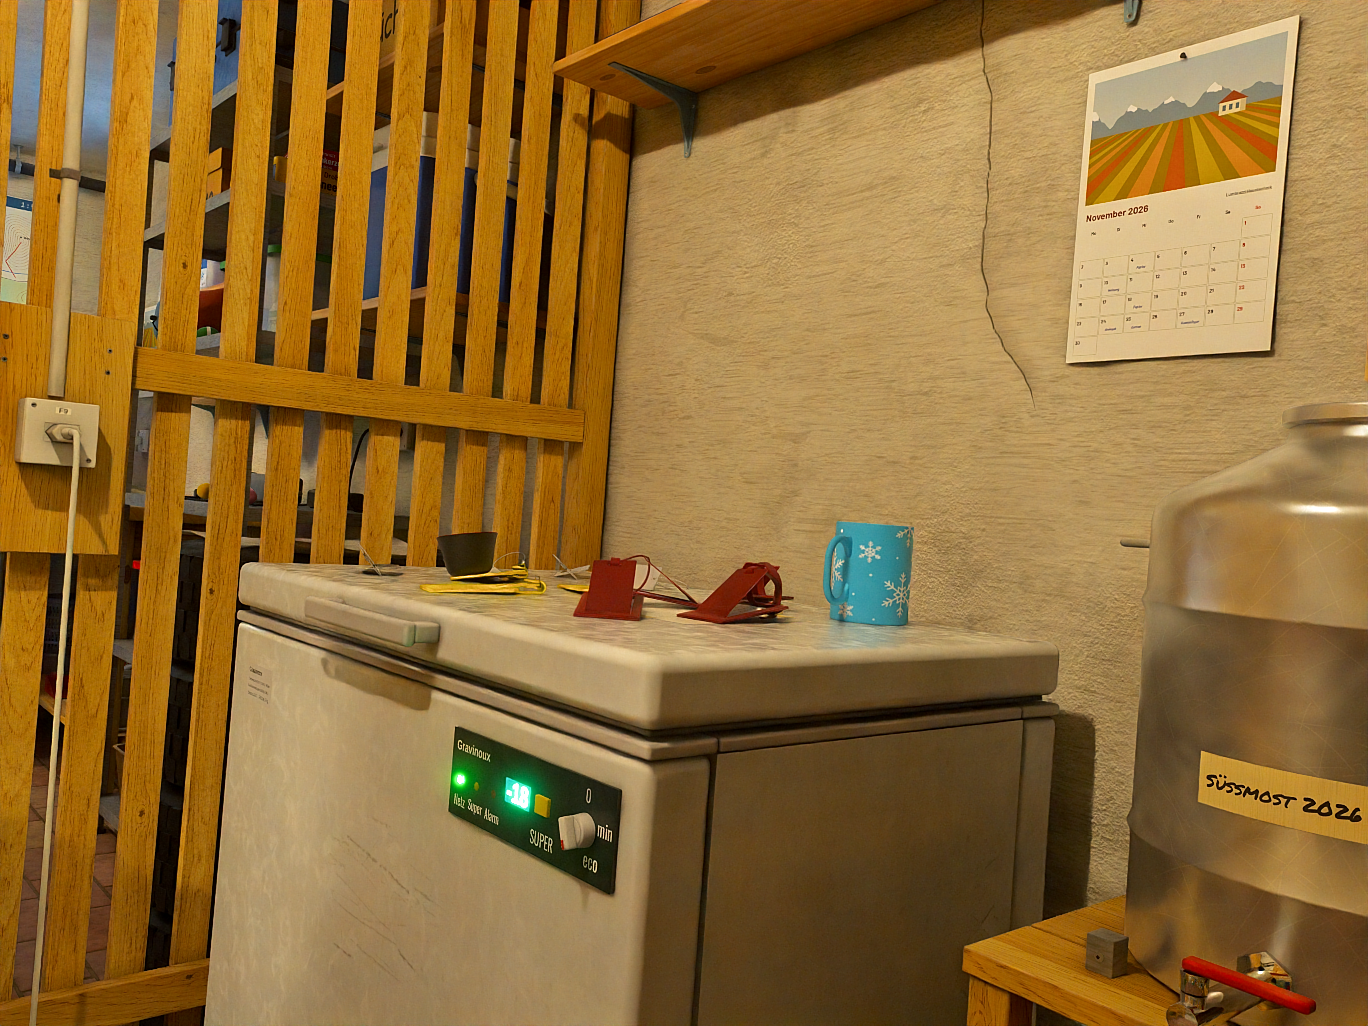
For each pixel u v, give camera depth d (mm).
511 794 1022
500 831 1033
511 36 1970
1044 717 1272
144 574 1618
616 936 901
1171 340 1294
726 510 1867
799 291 1767
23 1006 1525
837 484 1683
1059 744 1377
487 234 1956
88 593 1572
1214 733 874
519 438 2017
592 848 925
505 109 1968
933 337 1562
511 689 1064
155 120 4073
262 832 1478
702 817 925
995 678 1194
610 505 2118
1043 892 1277
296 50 1739
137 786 1626
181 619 1915
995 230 1491
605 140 2078
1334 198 1183
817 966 1027
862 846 1062
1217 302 1257
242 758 1550
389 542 1862
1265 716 840
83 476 1522
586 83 1969
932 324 1566
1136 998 889
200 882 1691
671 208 2022
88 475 1526
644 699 888
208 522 1683
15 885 1534
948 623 1515
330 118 2648
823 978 1033
